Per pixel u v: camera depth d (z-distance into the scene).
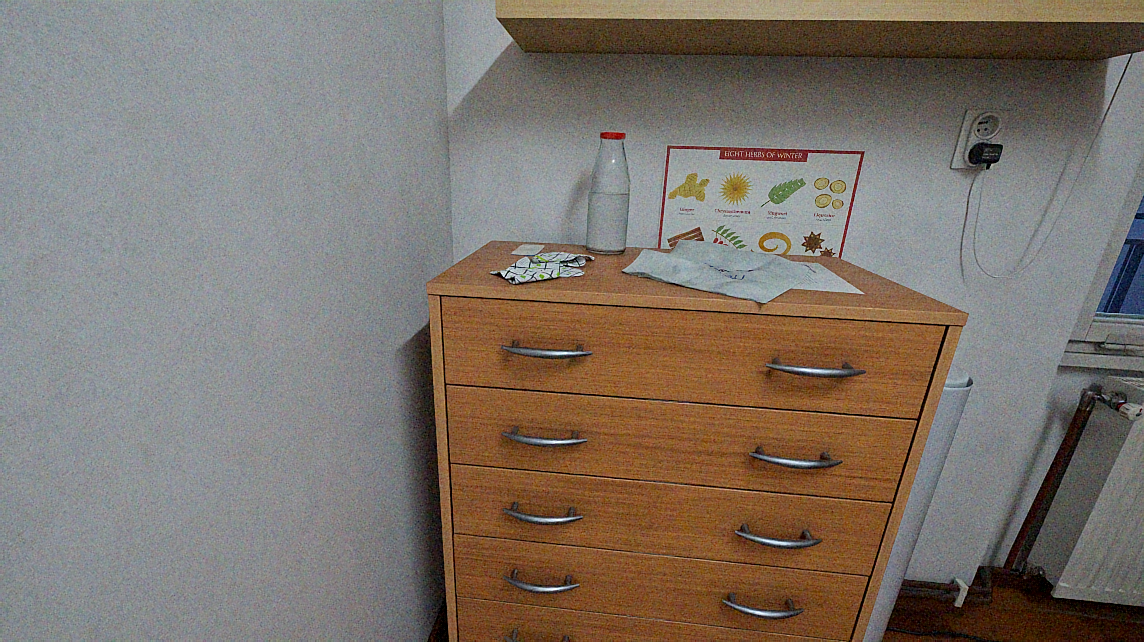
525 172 1.082
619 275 0.784
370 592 0.828
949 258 1.049
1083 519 1.204
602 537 0.818
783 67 0.966
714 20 0.737
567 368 0.724
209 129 0.440
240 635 0.521
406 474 0.955
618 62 0.993
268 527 0.555
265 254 0.522
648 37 0.850
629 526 0.805
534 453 0.778
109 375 0.364
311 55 0.579
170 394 0.417
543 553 0.842
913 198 1.018
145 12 0.374
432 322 0.721
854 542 0.770
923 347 0.659
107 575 0.372
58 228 0.324
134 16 0.366
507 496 0.811
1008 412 1.145
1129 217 1.052
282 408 0.567
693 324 0.682
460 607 0.903
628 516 0.798
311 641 0.658
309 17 0.571
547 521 0.772
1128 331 1.128
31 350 0.313
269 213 0.525
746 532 0.764
